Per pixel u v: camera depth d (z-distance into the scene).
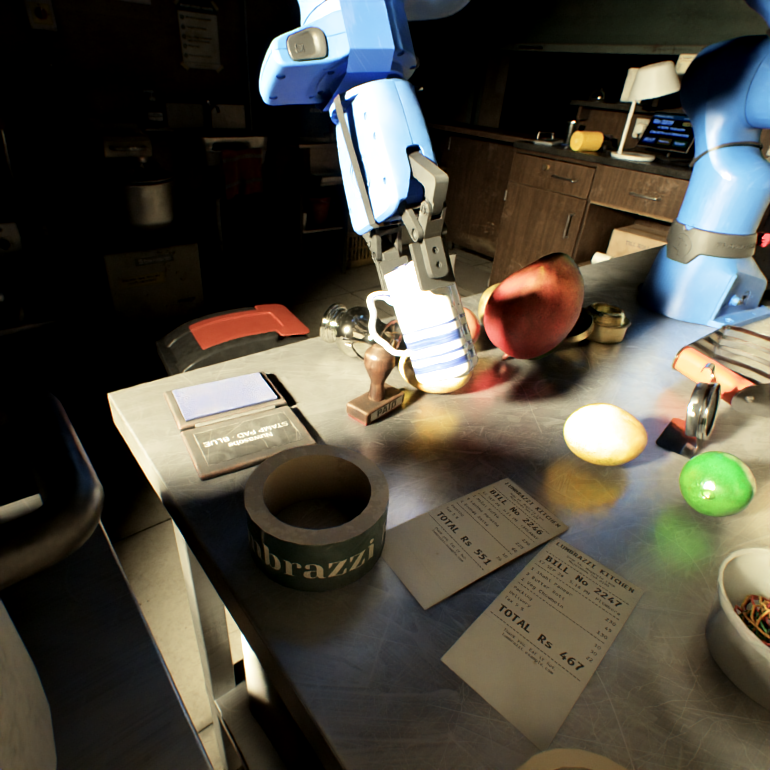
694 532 0.427
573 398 0.597
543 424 0.547
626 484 0.473
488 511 0.428
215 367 0.599
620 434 0.457
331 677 0.304
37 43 2.219
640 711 0.300
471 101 3.515
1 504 1.507
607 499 0.454
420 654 0.320
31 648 0.286
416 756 0.272
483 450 0.501
